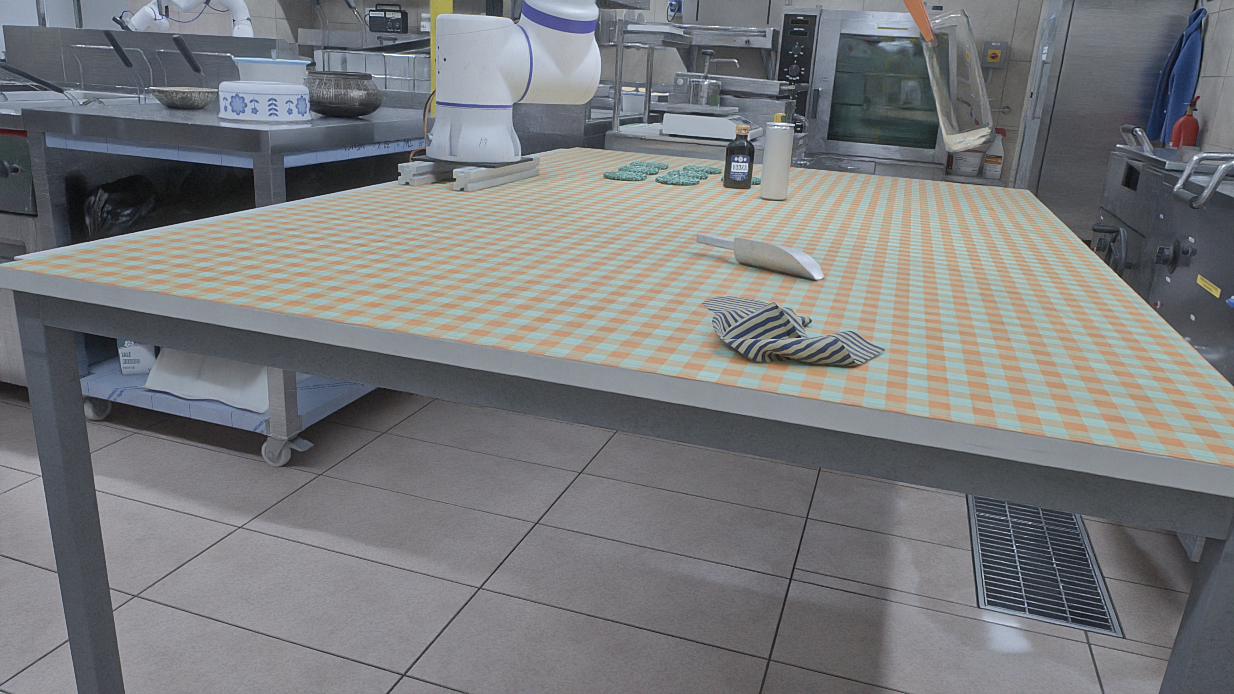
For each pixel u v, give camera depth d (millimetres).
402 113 2850
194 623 1730
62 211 2382
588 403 819
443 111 1794
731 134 2799
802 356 816
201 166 2916
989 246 1497
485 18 1729
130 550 1960
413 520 2166
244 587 1856
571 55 1832
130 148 2220
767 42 4762
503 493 2329
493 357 825
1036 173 6093
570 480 2425
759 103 3142
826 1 5054
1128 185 3256
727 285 1109
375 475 2381
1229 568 687
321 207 1465
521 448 2603
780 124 1809
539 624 1800
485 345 824
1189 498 682
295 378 2306
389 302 943
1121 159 3088
